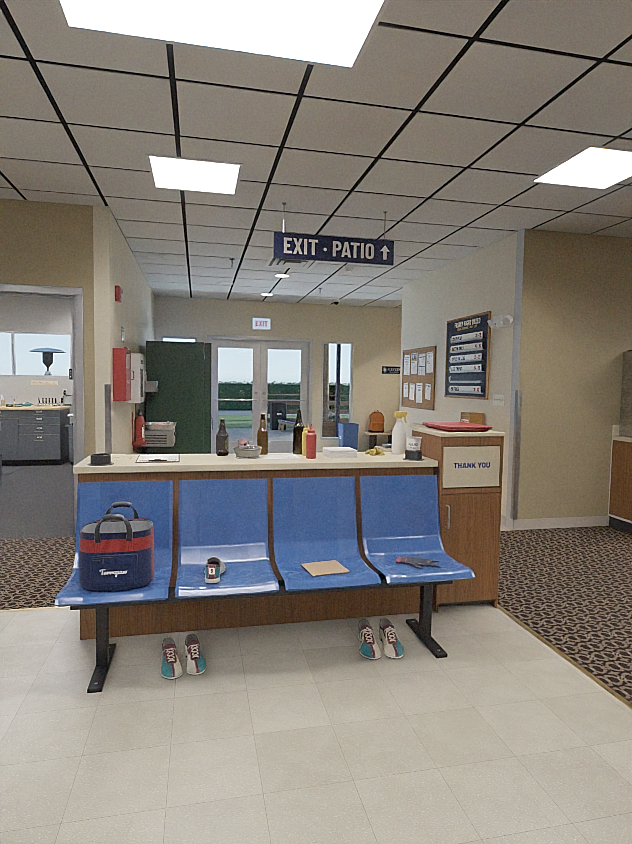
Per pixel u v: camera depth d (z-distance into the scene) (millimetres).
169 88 2645
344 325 9906
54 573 3749
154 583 2439
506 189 3928
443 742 2041
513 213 4477
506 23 2131
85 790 1774
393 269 6726
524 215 4524
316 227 4965
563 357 5065
